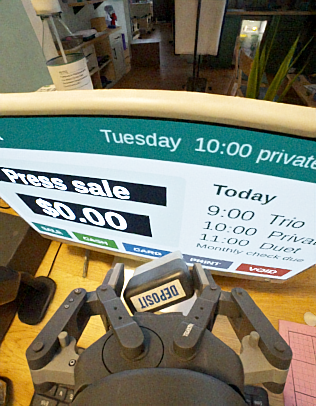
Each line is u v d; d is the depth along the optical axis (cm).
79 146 14.9
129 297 15.7
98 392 5.2
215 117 10.8
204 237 22.7
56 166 17.7
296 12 251.3
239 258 25.6
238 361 8.1
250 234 20.1
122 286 17.0
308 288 41.1
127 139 13.5
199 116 11.0
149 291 15.5
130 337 8.6
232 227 19.7
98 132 13.4
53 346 8.8
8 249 38.9
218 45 155.0
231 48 307.8
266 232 19.1
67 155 16.1
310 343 34.5
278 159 11.9
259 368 8.1
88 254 48.6
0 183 23.4
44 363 8.1
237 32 288.2
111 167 16.2
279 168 12.4
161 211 20.1
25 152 16.9
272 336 9.1
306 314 37.5
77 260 48.5
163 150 13.6
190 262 30.4
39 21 72.2
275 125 10.2
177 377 5.3
